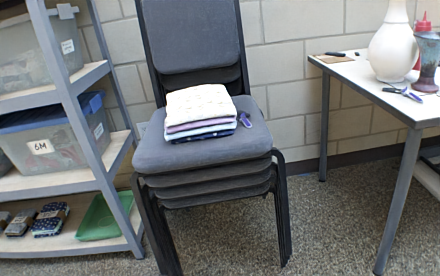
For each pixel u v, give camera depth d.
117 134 1.271
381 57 0.746
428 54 0.652
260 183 0.819
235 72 1.016
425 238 1.062
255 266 1.071
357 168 1.568
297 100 1.366
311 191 1.440
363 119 1.470
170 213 1.409
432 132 1.579
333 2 1.164
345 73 0.927
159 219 0.867
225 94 0.787
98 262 1.150
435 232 1.078
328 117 1.309
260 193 0.868
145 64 1.194
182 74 0.998
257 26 1.175
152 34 0.902
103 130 1.120
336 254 1.071
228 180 0.787
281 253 0.974
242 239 1.205
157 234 0.831
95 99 1.016
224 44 0.935
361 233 1.148
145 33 0.910
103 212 1.288
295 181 1.531
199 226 1.305
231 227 1.277
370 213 1.244
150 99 1.272
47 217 1.189
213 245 1.192
